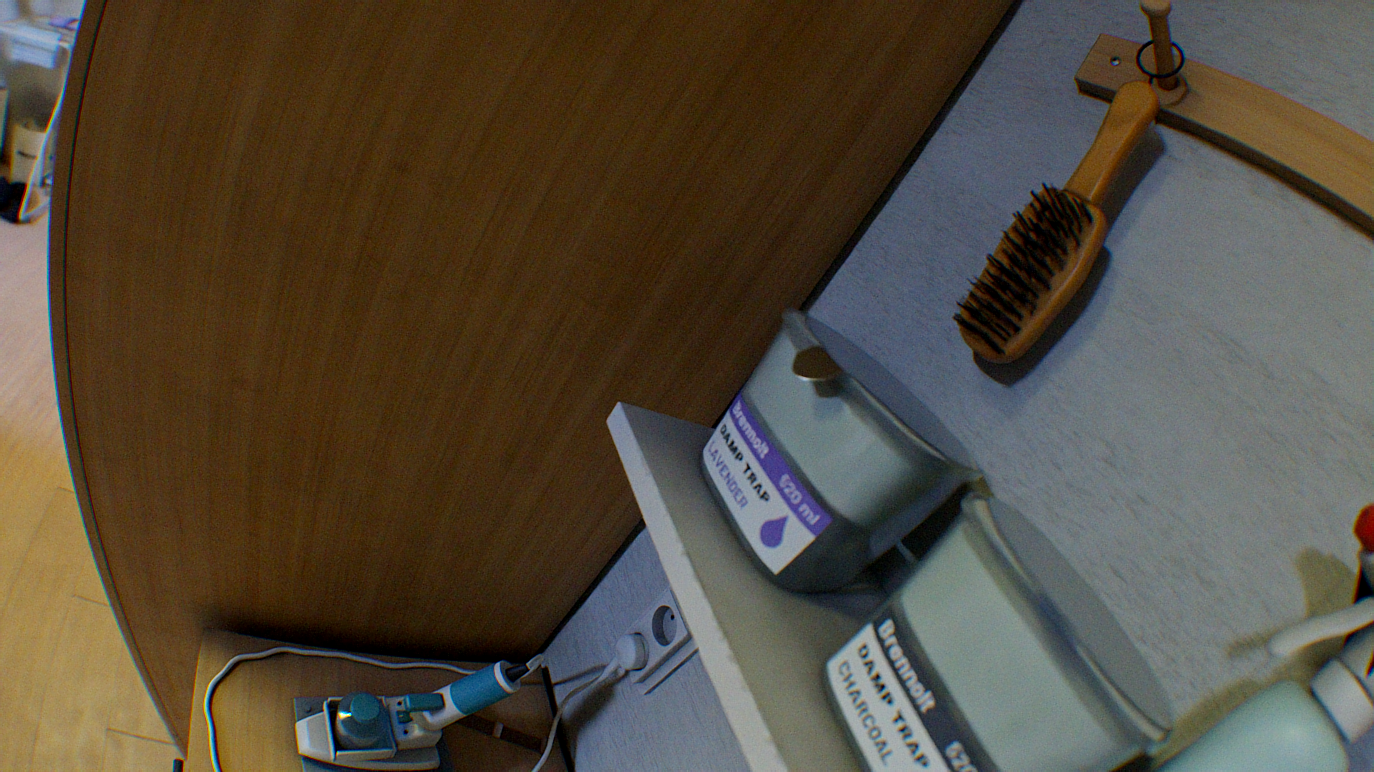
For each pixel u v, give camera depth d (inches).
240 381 12.01
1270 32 6.00
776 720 7.44
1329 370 5.35
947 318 13.69
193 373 11.19
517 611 23.27
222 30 7.03
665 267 15.10
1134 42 9.11
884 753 6.94
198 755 11.70
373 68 9.14
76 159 6.58
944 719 6.36
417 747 16.85
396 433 15.15
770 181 14.48
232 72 7.70
